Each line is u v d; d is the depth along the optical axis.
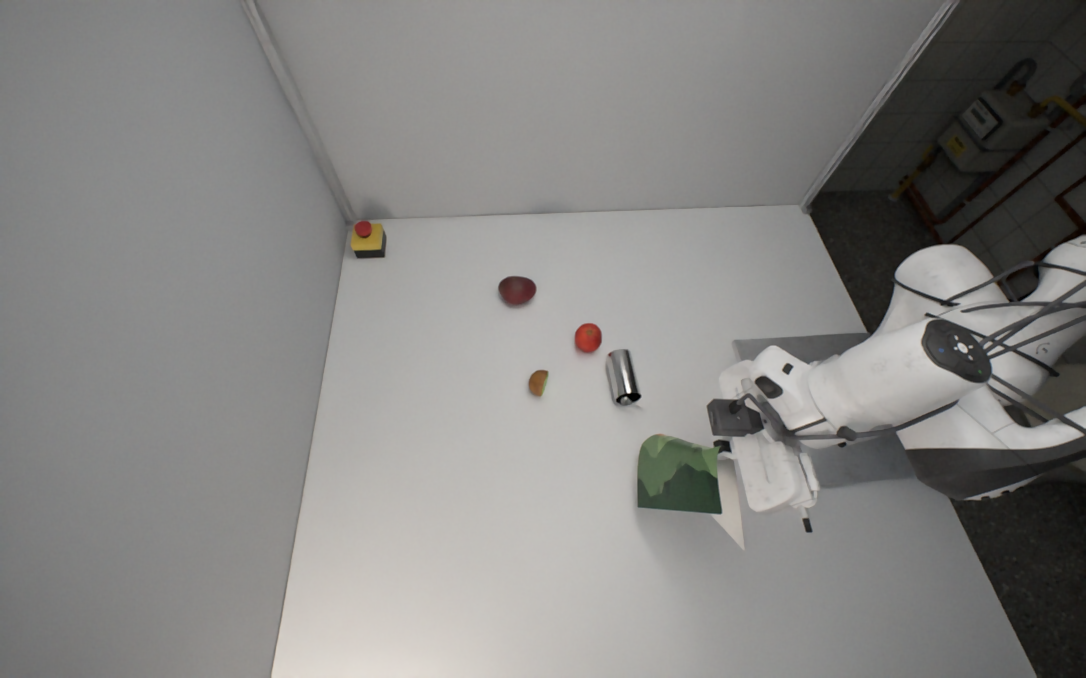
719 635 0.765
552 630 0.762
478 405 0.953
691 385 0.989
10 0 0.385
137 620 0.479
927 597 0.802
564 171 1.108
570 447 0.915
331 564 0.801
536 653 0.746
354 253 1.141
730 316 1.080
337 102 0.912
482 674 0.730
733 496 0.704
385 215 1.191
